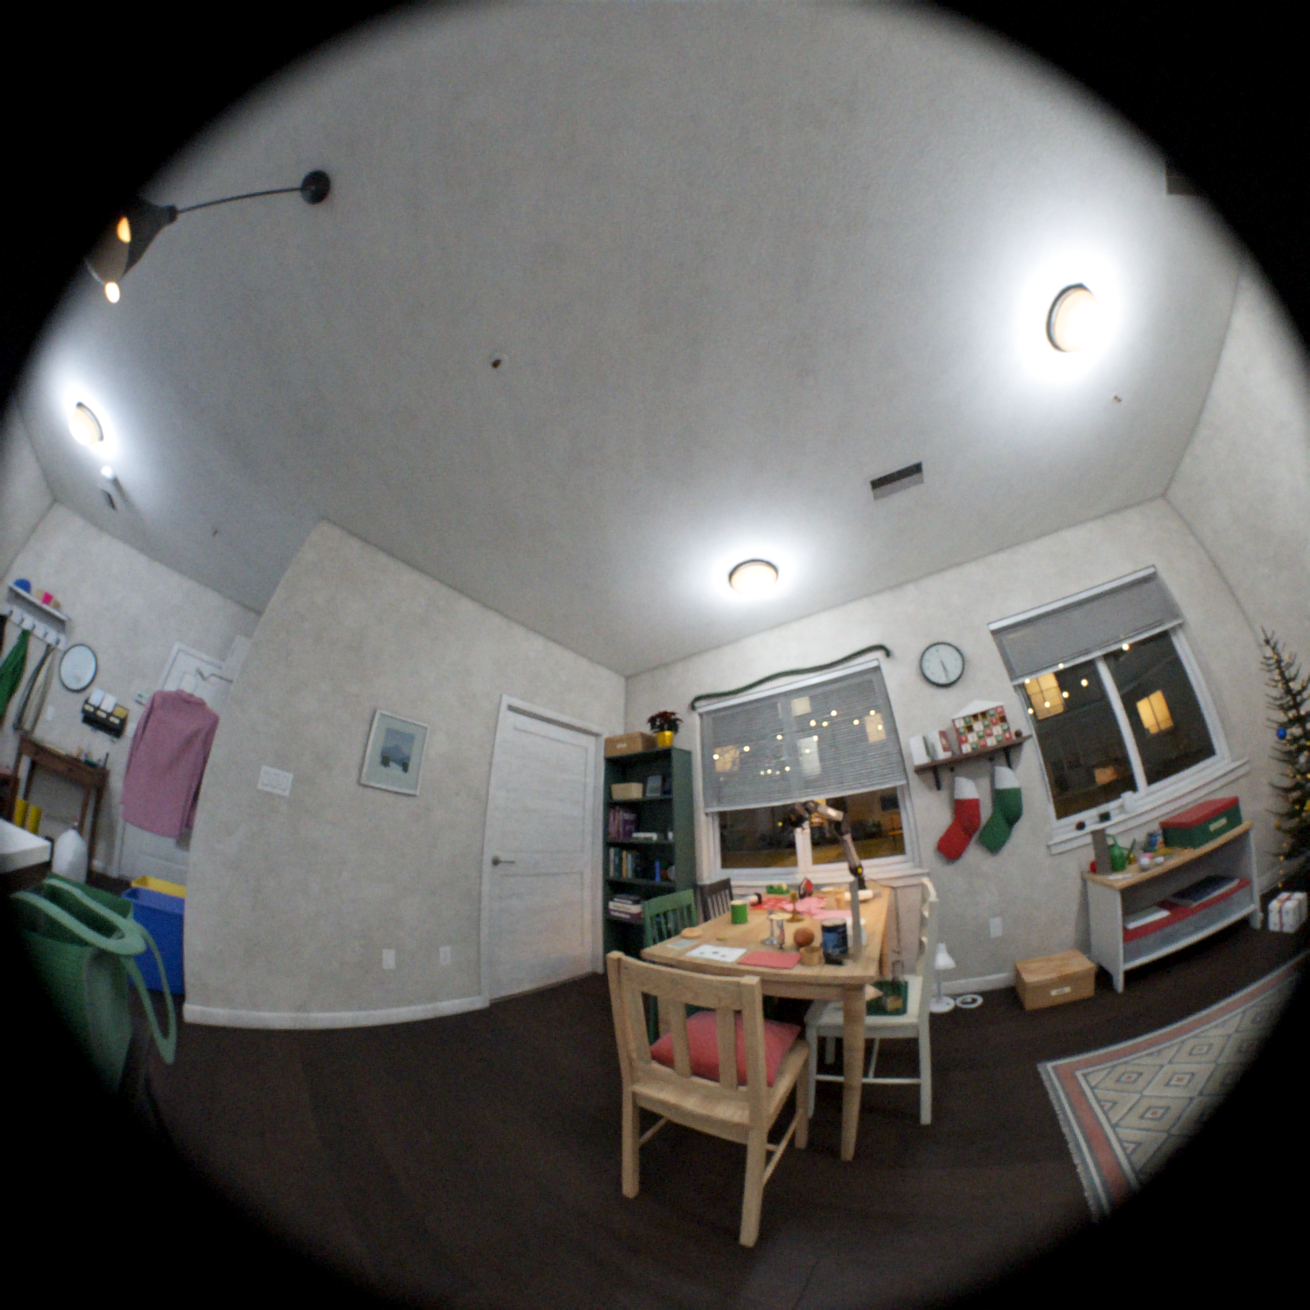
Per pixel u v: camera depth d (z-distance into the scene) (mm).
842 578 2207
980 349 803
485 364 977
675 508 1711
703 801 2613
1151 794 862
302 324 583
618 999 658
